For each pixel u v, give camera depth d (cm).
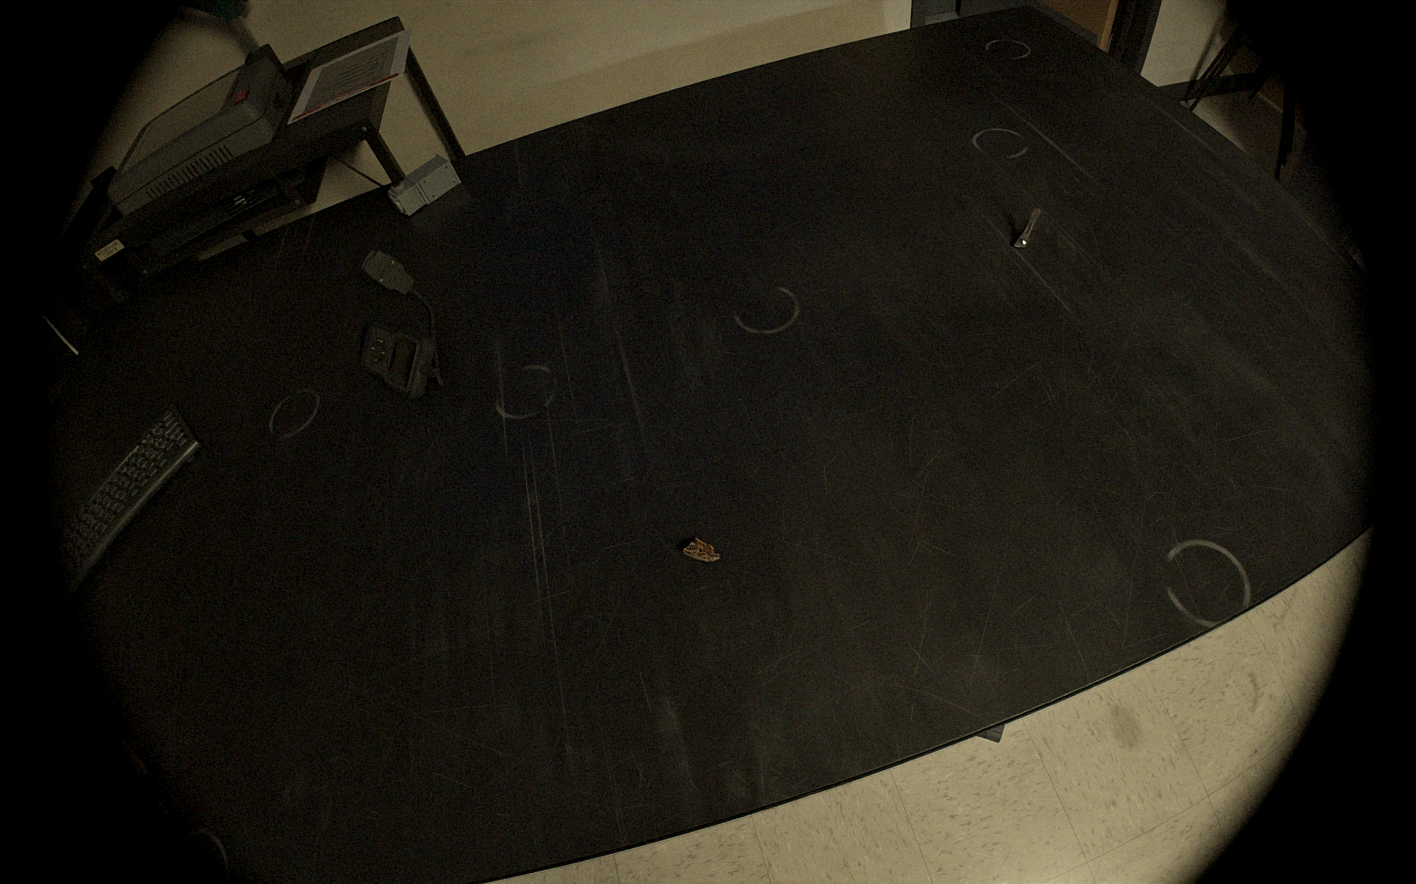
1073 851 101.6
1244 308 60.1
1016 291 66.5
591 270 80.2
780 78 101.8
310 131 102.7
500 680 51.3
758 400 63.7
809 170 85.1
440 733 49.3
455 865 43.1
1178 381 56.6
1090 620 46.1
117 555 66.4
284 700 52.8
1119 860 98.5
